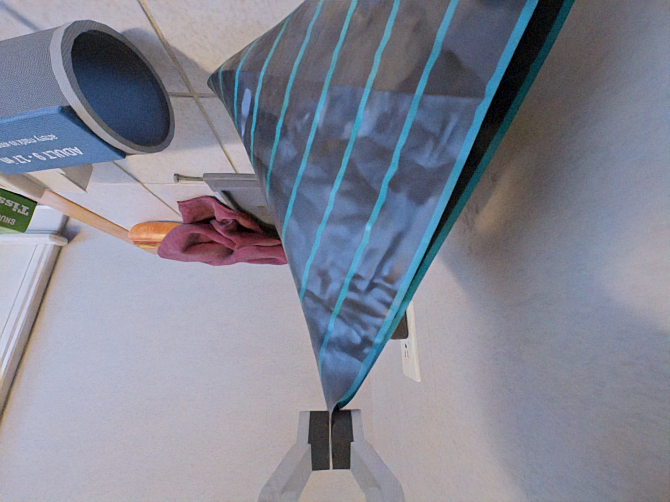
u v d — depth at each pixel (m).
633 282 0.106
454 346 0.255
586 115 0.125
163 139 0.229
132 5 0.179
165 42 0.203
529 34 0.103
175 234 0.446
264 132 0.163
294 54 0.148
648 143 0.101
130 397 0.715
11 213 0.525
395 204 0.112
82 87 0.230
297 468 0.100
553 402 0.143
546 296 0.148
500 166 0.188
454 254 0.256
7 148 0.188
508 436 0.178
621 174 0.110
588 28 0.124
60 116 0.162
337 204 0.132
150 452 0.676
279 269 0.850
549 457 0.145
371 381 0.740
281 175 0.154
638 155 0.104
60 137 0.179
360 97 0.122
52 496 0.639
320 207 0.138
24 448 0.668
